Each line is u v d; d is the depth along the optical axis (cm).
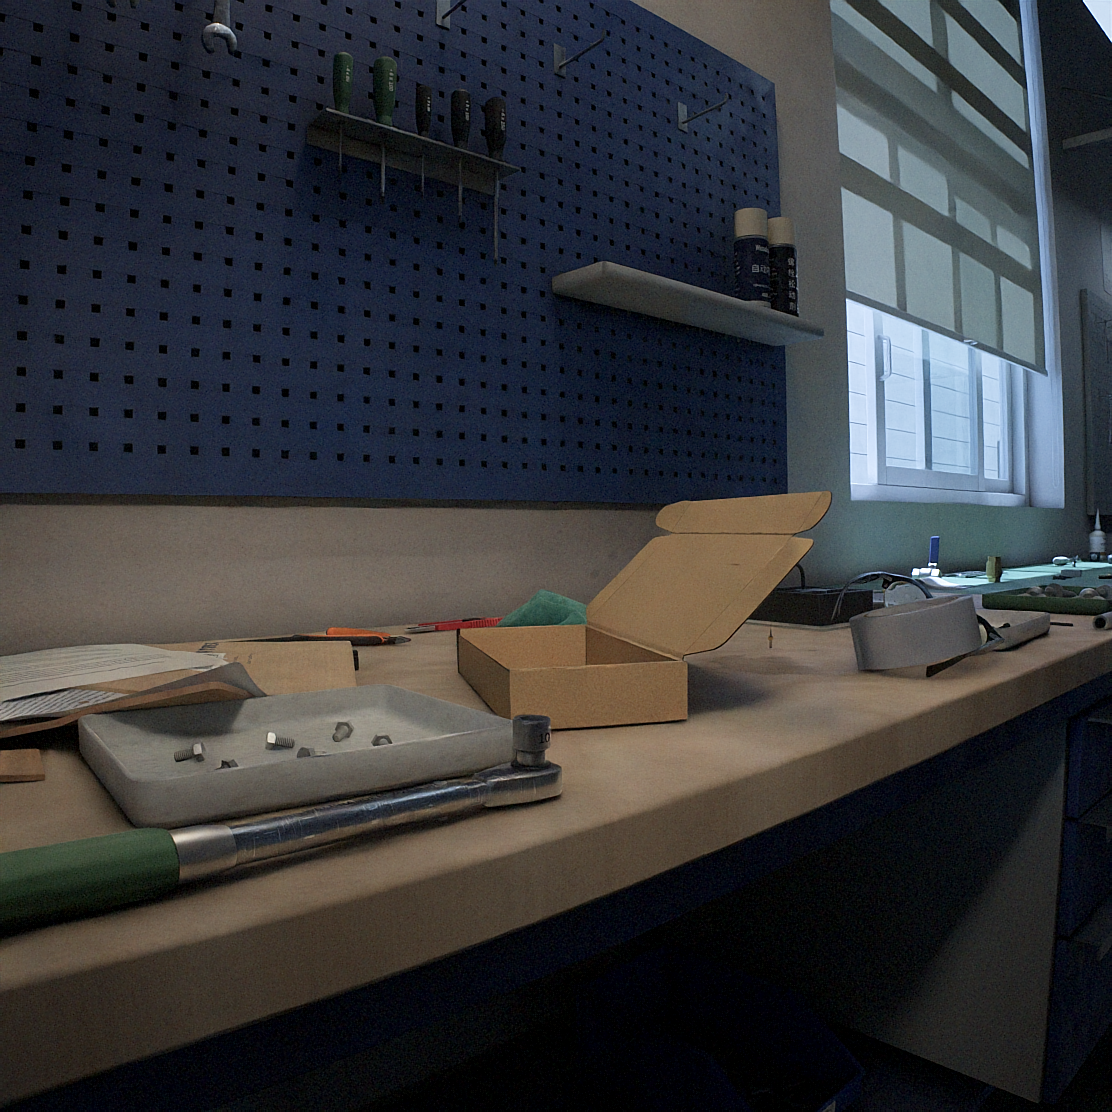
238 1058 30.6
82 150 88.9
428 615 123.2
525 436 131.5
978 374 283.4
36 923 26.2
